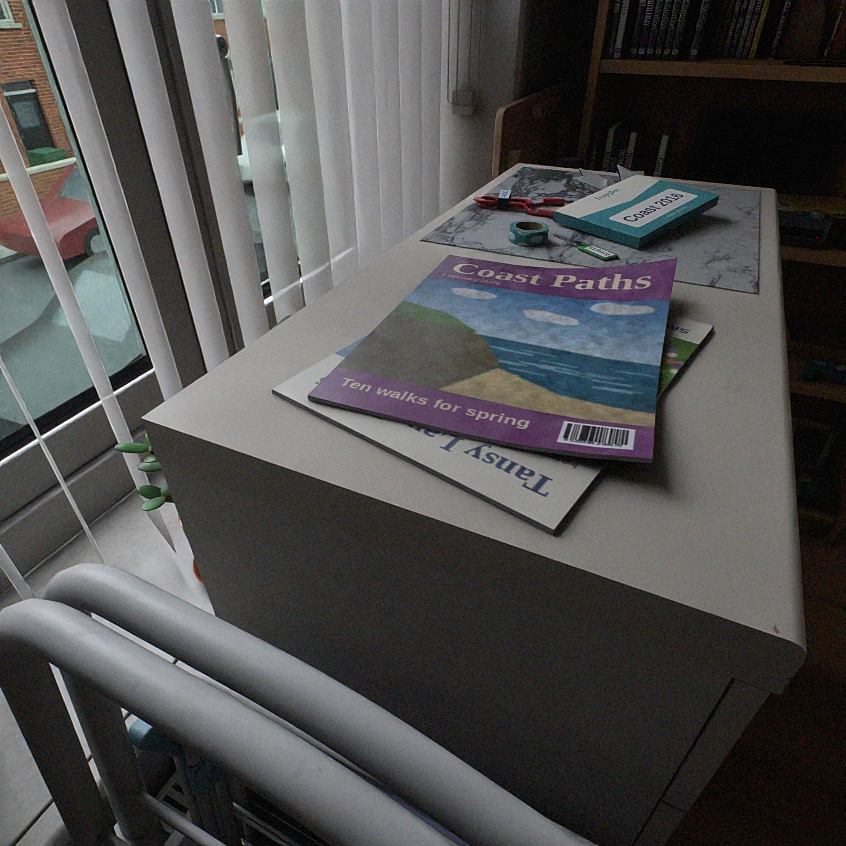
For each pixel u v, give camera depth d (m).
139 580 0.278
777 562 0.270
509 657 0.334
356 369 0.395
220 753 0.214
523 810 0.219
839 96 1.209
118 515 0.785
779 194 1.276
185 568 0.712
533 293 0.501
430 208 1.157
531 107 1.120
